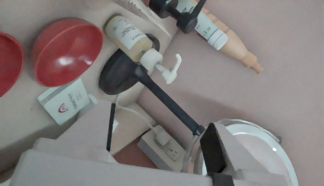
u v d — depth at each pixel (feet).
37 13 0.786
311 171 1.576
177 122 2.082
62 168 0.184
